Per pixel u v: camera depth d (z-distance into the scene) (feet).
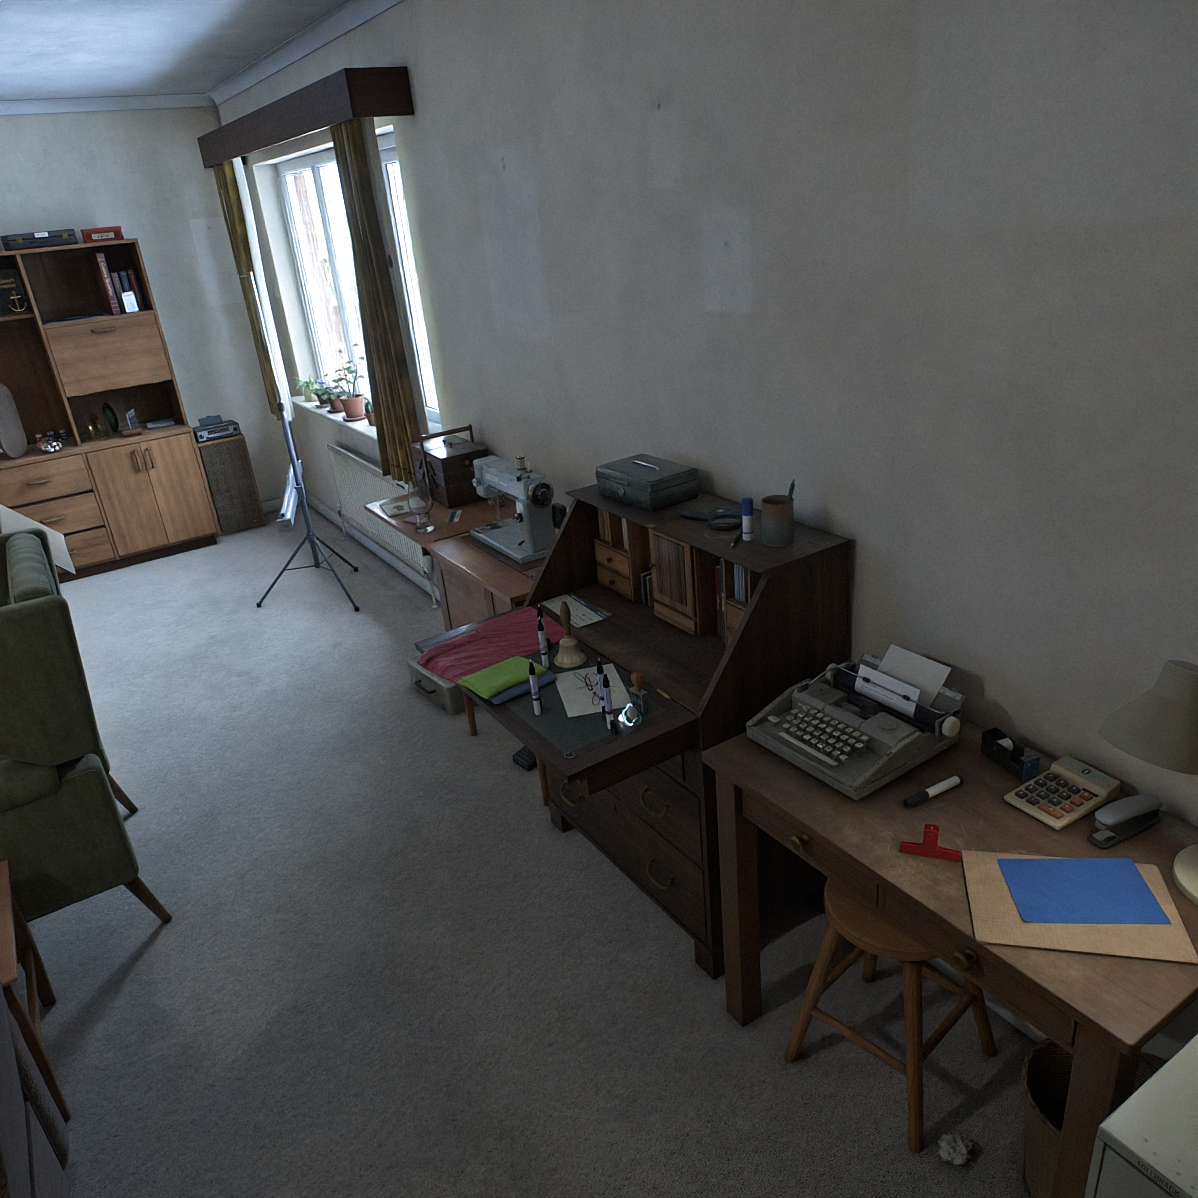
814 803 5.677
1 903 7.022
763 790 5.842
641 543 8.297
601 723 6.595
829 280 6.337
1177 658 5.058
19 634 7.235
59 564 9.760
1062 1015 4.413
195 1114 6.846
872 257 5.980
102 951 8.494
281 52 13.685
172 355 18.748
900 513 6.413
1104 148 4.608
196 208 18.196
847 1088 6.557
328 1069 7.099
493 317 10.705
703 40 6.668
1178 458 4.745
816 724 6.120
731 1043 6.983
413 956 8.085
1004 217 5.151
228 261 18.780
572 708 6.818
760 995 7.095
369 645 13.926
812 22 5.840
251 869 9.371
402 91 10.729
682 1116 6.476
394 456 13.137
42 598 7.329
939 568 6.266
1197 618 4.902
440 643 8.038
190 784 10.902
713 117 6.809
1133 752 3.953
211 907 8.905
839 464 6.764
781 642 6.769
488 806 9.976
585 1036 7.160
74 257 17.307
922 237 5.627
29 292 16.150
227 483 19.125
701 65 6.757
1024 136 4.926
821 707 6.233
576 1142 6.372
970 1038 6.835
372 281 11.765
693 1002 7.361
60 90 15.547
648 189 7.678
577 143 8.326
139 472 17.655
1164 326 4.616
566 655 7.410
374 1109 6.748
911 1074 5.986
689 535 7.186
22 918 7.609
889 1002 7.191
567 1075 6.860
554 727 6.607
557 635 7.941
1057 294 5.026
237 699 12.736
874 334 6.149
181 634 14.946
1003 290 5.284
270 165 17.186
